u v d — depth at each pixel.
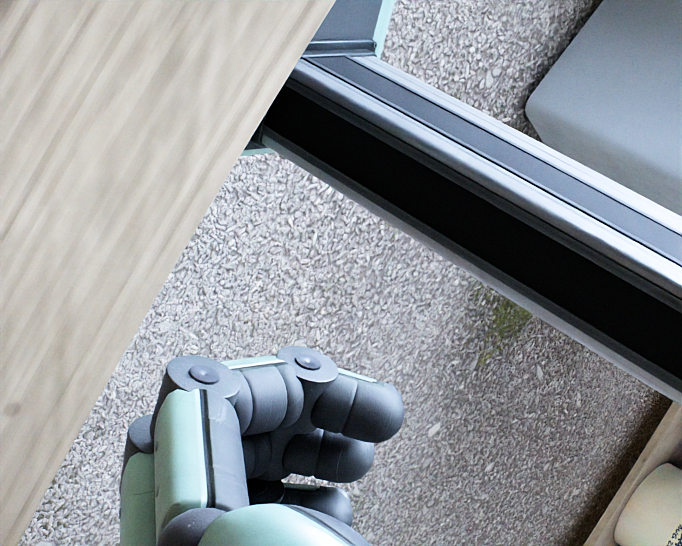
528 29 1.726
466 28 1.610
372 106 0.919
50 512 1.398
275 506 0.180
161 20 0.161
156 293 0.185
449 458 2.162
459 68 1.640
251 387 0.228
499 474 2.366
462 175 0.856
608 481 2.887
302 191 1.503
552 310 0.820
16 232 0.158
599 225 0.813
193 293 1.430
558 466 2.588
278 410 0.232
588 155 1.772
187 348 1.466
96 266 0.172
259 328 1.561
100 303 0.176
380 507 2.046
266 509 0.179
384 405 0.243
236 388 0.223
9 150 0.151
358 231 1.633
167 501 0.188
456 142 0.892
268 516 0.177
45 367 0.173
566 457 2.599
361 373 1.803
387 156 0.902
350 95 0.930
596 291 0.796
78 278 0.170
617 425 2.751
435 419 2.052
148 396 1.448
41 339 0.170
